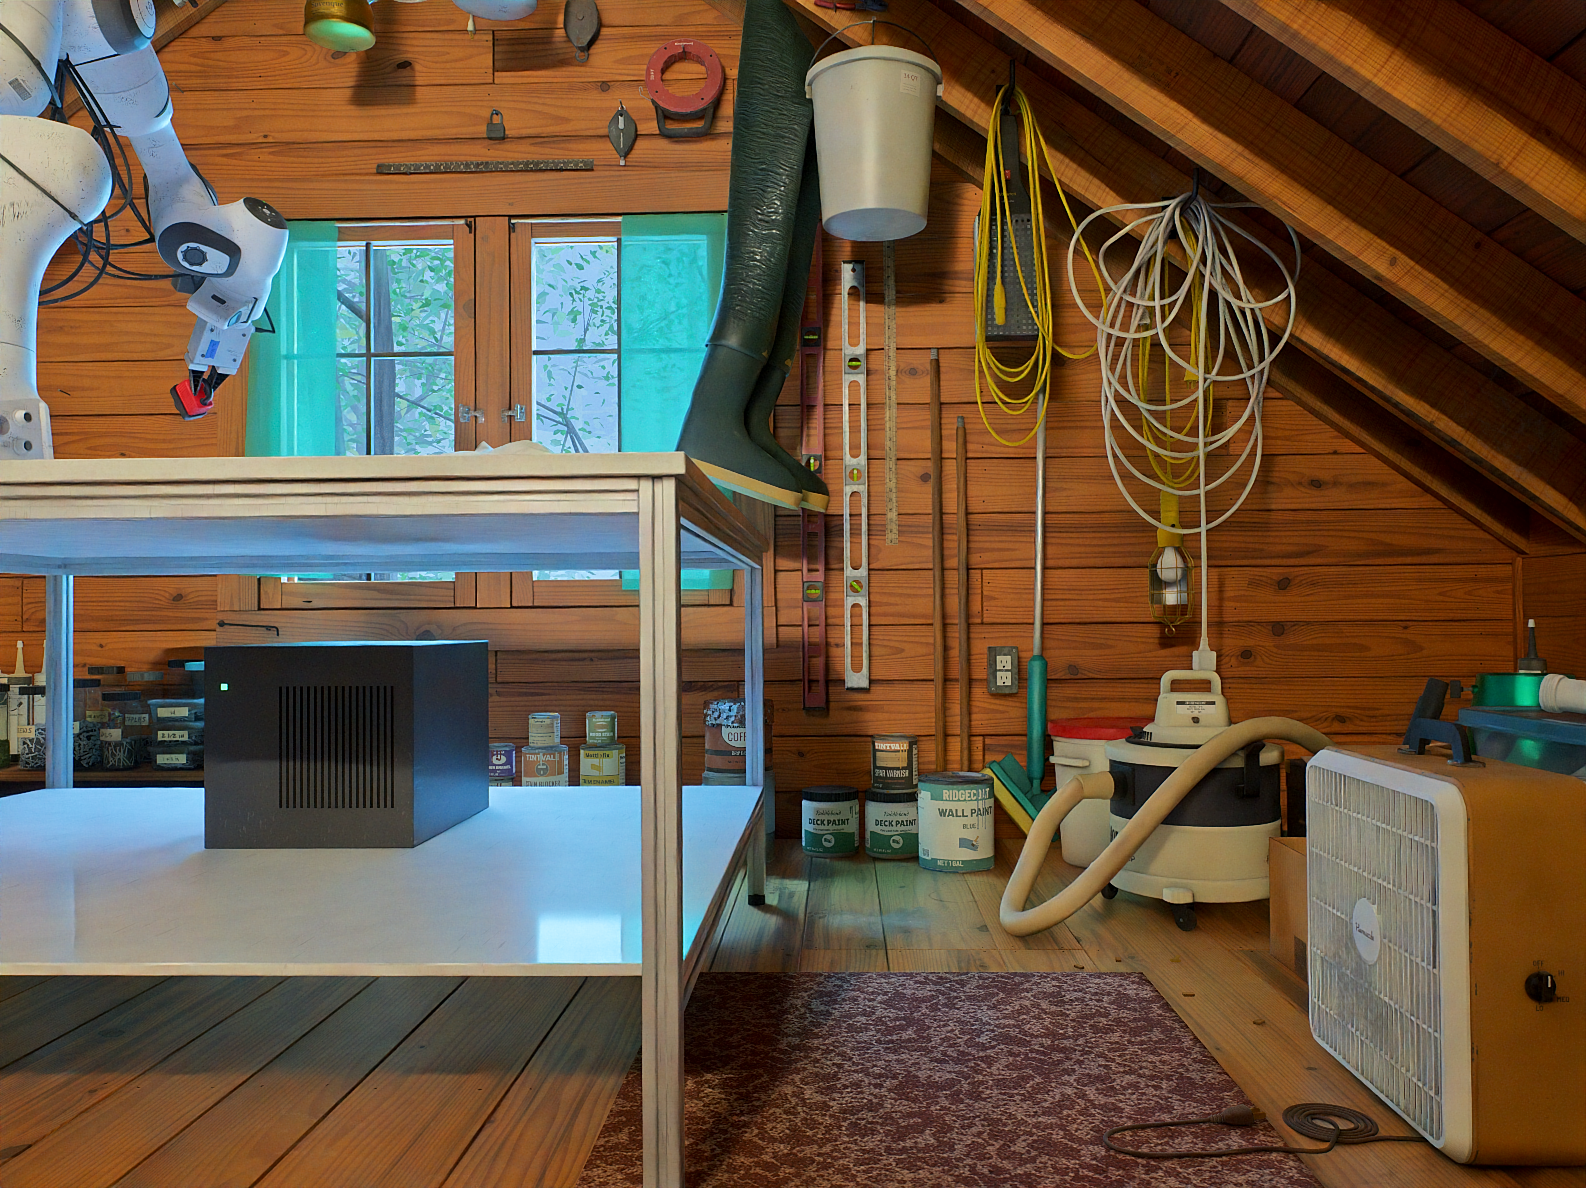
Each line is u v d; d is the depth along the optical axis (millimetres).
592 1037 1615
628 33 3100
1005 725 3043
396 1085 1454
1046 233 3047
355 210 3097
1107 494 3043
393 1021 1687
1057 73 2671
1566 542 2808
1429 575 3014
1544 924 1179
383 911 1356
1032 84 2726
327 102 3123
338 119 3121
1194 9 2172
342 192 3098
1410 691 3012
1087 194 2718
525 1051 1565
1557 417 2651
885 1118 1332
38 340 3138
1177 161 2687
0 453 1247
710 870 1563
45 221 1287
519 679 3085
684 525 1265
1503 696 2409
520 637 3068
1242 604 3028
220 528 1696
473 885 1486
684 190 3070
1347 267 2639
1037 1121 1321
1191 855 2154
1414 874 1259
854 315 3070
